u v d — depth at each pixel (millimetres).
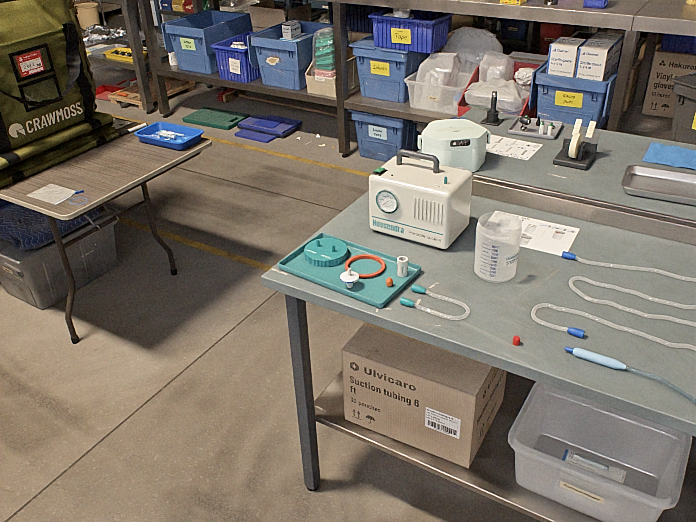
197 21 4918
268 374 2620
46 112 2511
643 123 3677
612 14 3096
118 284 3194
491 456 1864
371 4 3721
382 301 1555
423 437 1859
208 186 4078
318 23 4560
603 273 1629
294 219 3687
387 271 1662
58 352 2776
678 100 3186
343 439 2324
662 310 1497
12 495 2167
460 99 3685
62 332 2891
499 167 2166
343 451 2278
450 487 2138
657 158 2178
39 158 2534
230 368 2657
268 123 4807
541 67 3539
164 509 2102
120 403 2510
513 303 1537
